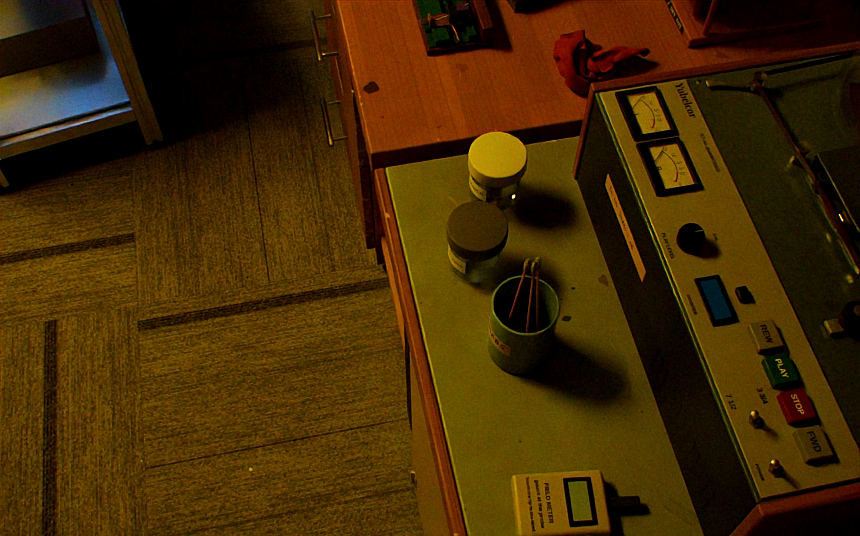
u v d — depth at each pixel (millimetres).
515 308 912
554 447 862
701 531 821
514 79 1102
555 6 1166
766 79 899
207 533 1686
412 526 1692
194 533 1686
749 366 736
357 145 1639
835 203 817
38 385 1840
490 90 1093
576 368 904
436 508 1238
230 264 1987
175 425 1795
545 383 896
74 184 2099
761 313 761
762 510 676
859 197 794
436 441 865
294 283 1962
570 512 810
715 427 735
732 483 721
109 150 2150
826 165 812
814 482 687
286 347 1883
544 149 1046
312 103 2224
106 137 2170
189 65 2290
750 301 767
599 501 817
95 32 2140
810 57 913
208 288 1956
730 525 739
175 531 1688
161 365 1862
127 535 1684
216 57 2304
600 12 1161
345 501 1716
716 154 848
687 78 900
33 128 1995
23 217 2052
